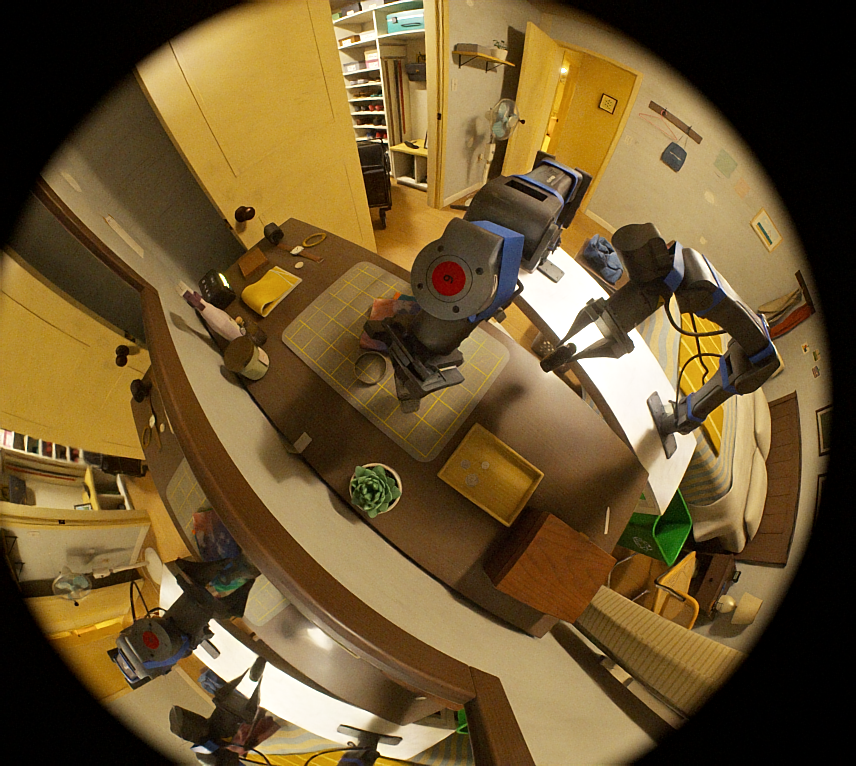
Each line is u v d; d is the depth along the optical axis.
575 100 0.905
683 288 0.135
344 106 0.524
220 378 0.410
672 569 0.530
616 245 0.171
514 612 0.332
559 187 0.157
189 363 0.317
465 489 0.408
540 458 0.416
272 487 0.274
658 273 0.150
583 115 1.070
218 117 0.218
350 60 0.634
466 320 0.217
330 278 0.557
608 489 0.383
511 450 0.405
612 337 0.228
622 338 0.214
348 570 0.235
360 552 0.299
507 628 0.317
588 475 0.397
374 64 0.646
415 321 0.245
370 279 0.542
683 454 0.399
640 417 0.446
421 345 0.239
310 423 0.459
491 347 0.477
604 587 0.426
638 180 0.926
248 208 0.544
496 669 0.166
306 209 0.831
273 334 0.523
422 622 0.216
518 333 1.384
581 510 0.379
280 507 0.249
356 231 1.255
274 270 0.581
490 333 0.490
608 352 0.238
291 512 0.260
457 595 0.365
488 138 1.288
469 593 0.355
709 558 0.491
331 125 0.574
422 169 1.690
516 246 0.132
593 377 0.483
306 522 0.267
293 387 0.482
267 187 0.588
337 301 0.529
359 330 0.504
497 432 0.435
